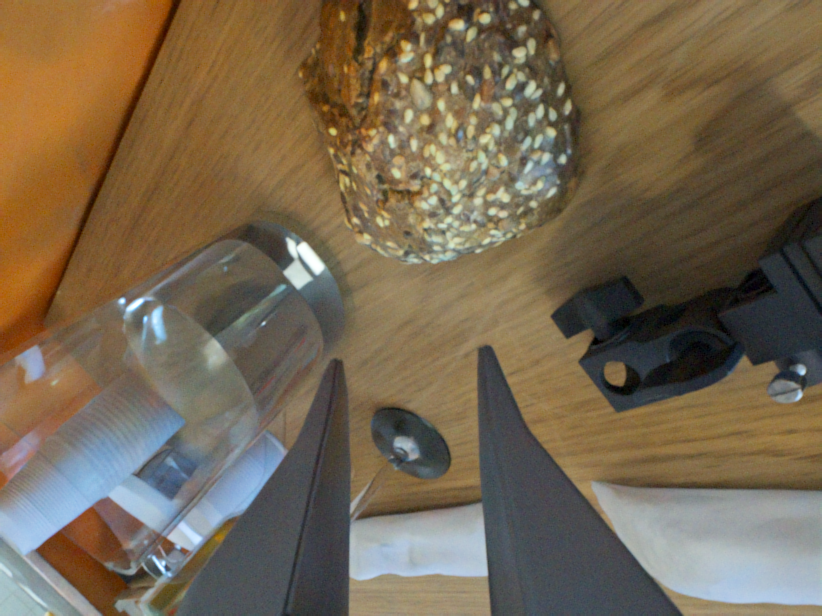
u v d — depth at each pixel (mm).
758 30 185
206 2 289
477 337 325
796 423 256
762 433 267
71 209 450
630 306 247
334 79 245
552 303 286
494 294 301
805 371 218
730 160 210
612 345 256
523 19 206
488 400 134
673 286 249
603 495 339
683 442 293
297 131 307
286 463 133
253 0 275
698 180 219
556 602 101
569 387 311
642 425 301
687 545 297
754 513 279
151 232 437
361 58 226
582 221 253
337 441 146
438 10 205
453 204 240
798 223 198
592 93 221
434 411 384
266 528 123
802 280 196
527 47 207
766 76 191
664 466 309
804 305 198
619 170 232
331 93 250
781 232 201
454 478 417
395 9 213
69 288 573
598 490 342
